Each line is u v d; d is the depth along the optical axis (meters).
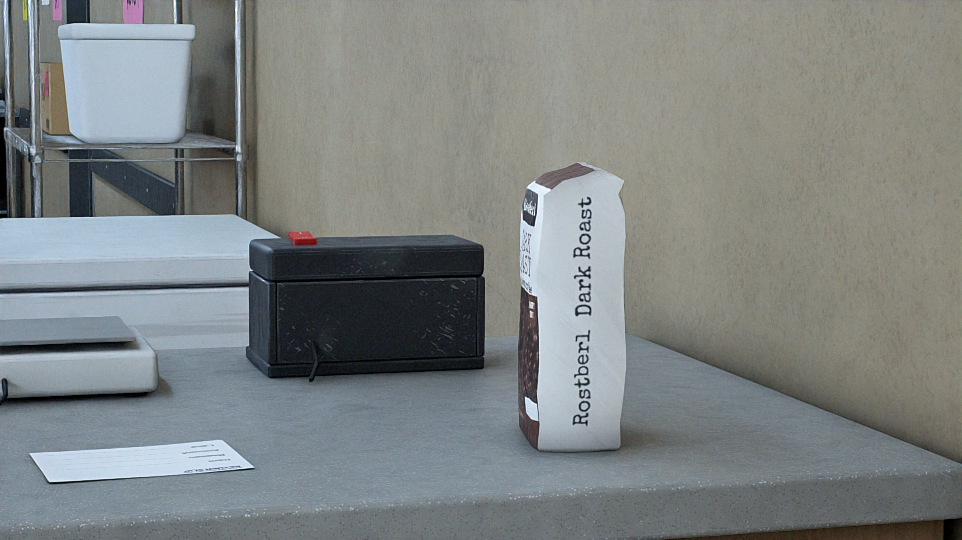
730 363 1.817
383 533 1.251
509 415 1.545
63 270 3.245
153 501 1.244
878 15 1.526
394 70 3.020
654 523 1.306
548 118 2.309
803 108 1.657
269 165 4.065
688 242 1.907
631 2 2.038
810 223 1.650
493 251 2.538
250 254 1.781
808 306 1.657
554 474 1.332
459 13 2.663
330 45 3.462
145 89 4.222
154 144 4.223
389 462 1.366
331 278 1.717
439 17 2.761
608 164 2.117
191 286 3.322
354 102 3.291
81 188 8.791
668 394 1.645
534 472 1.337
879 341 1.538
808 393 1.662
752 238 1.763
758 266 1.752
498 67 2.496
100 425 1.492
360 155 3.258
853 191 1.574
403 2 2.955
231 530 1.222
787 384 1.701
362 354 1.732
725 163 1.817
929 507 1.366
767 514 1.330
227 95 4.562
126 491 1.271
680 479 1.319
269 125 4.053
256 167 4.214
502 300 2.505
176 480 1.305
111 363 1.598
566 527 1.288
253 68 4.219
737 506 1.323
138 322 3.291
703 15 1.857
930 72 1.451
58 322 1.688
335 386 1.672
